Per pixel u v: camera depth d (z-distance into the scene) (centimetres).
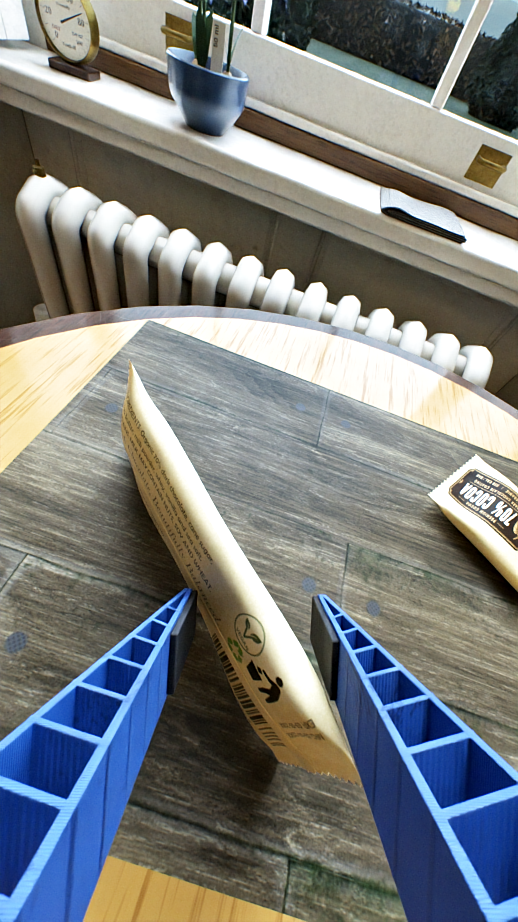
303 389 25.3
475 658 16.7
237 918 10.3
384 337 55.0
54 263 60.9
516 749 14.9
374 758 6.3
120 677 7.3
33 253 58.1
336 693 9.0
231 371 24.5
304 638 15.4
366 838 12.1
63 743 5.3
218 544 10.8
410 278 76.2
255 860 11.1
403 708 6.4
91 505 16.5
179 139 54.2
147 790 11.4
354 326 56.0
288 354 27.9
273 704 9.7
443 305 78.7
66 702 6.2
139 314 26.3
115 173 76.0
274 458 20.9
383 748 5.9
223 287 57.7
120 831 10.8
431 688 15.4
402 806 5.1
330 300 84.8
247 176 55.5
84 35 54.0
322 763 9.6
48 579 14.3
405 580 18.3
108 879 10.2
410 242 56.4
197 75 48.8
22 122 72.0
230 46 50.8
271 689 9.6
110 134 57.7
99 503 16.6
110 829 5.4
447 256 56.5
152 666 7.3
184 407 21.5
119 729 5.5
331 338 31.0
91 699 6.3
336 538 18.7
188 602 10.9
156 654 7.7
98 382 20.9
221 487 18.8
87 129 58.1
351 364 29.4
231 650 11.1
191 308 28.5
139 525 16.5
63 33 54.2
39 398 19.5
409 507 21.2
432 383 30.8
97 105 53.7
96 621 13.8
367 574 17.9
